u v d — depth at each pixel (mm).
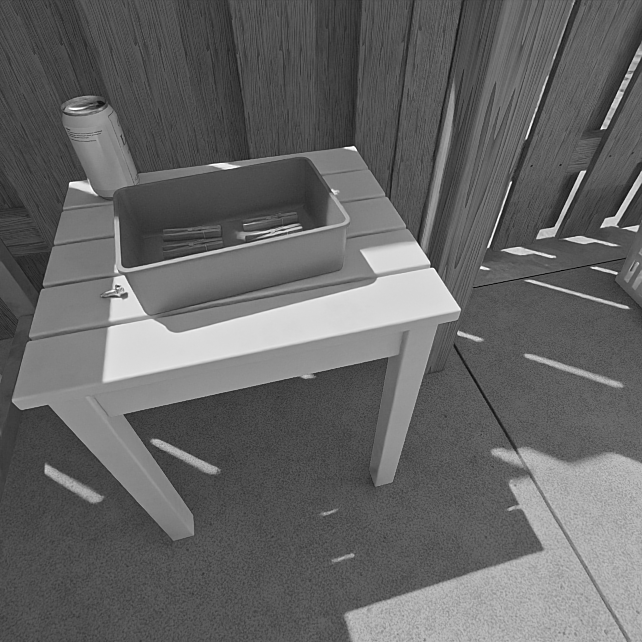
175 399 483
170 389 468
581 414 940
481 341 1079
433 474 851
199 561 749
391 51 789
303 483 840
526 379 1002
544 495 825
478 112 557
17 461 872
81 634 680
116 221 457
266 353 433
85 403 436
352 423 927
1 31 632
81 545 766
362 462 868
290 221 561
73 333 444
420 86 842
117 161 571
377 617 694
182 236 538
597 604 704
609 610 708
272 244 436
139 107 750
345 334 444
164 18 670
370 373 1015
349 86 871
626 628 683
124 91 727
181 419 935
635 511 803
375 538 773
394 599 710
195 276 437
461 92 580
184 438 905
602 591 717
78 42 710
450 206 668
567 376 1007
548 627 684
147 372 411
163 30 680
